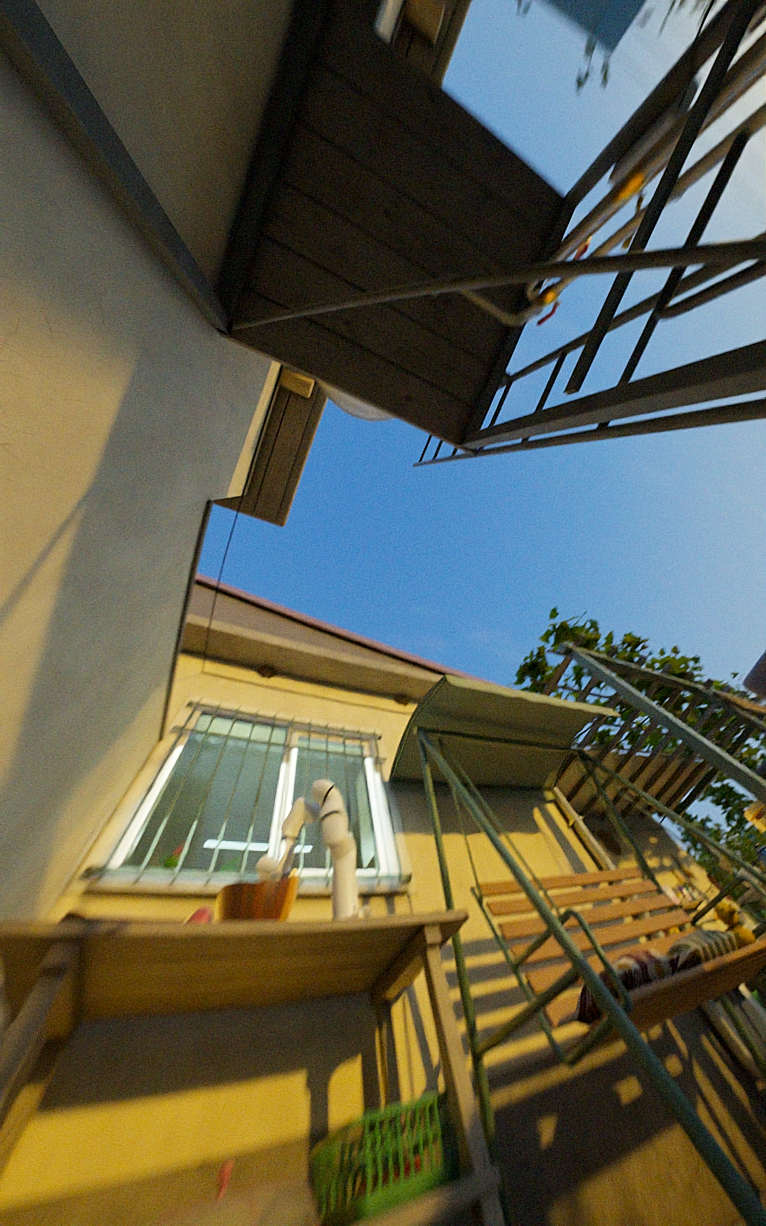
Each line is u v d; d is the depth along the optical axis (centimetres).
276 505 205.2
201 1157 64.9
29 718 63.3
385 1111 59.4
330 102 72.3
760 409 34.0
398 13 124.7
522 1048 103.8
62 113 30.2
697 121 40.8
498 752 232.6
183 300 69.0
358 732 237.7
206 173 59.3
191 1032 82.6
